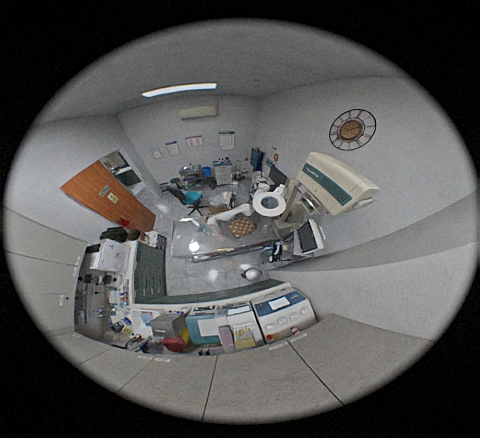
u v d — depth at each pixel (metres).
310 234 0.748
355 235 0.780
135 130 1.160
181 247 1.108
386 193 0.427
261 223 1.379
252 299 0.840
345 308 0.318
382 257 0.245
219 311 0.600
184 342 0.414
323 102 0.470
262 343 0.372
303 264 1.130
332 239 1.095
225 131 1.953
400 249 0.189
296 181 0.769
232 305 0.801
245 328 0.439
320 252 1.325
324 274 0.517
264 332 0.449
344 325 0.241
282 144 1.468
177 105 1.056
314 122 0.734
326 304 0.464
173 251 1.066
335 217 1.009
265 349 0.263
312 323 0.464
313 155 0.450
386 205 0.449
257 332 0.431
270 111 1.258
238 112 1.534
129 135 1.185
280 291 0.867
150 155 1.892
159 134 1.512
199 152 2.345
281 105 0.962
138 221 1.712
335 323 0.289
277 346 0.269
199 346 0.483
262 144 2.091
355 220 0.765
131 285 0.777
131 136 1.231
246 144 2.440
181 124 1.493
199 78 0.425
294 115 0.903
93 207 0.726
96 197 0.773
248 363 0.178
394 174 0.323
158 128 1.372
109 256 0.689
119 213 1.223
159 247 1.762
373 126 0.273
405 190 0.282
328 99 0.405
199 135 1.887
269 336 0.417
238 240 1.214
